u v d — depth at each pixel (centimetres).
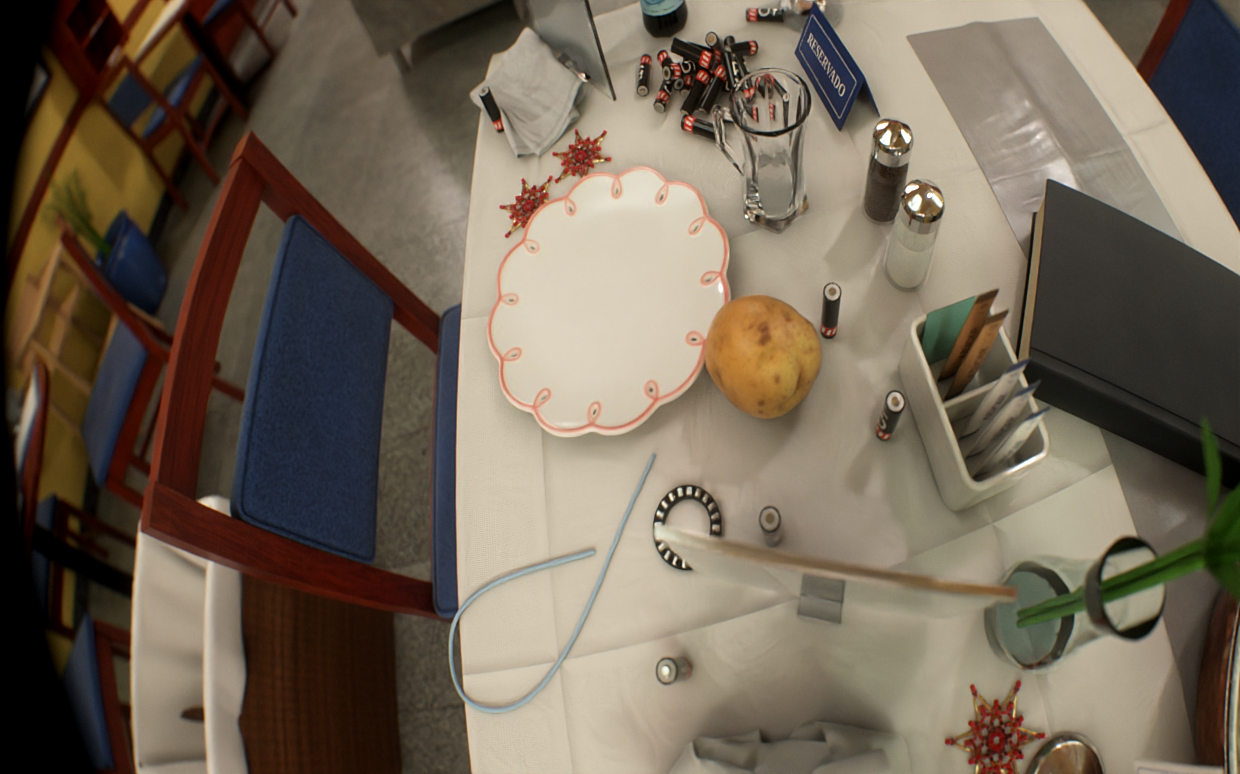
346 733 77.6
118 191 157.1
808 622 33.2
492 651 33.6
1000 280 42.1
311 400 50.1
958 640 31.5
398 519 116.2
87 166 131.1
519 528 37.5
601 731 31.3
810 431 38.7
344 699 80.5
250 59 256.2
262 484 40.2
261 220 174.8
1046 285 36.8
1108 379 33.2
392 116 185.8
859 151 49.1
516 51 59.3
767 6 60.7
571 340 42.9
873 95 52.5
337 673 81.0
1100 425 35.2
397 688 98.9
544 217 47.8
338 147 184.3
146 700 47.8
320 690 74.6
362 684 87.6
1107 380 33.2
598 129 54.3
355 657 88.1
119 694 89.5
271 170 48.6
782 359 34.0
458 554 36.1
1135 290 35.8
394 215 160.7
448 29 207.6
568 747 30.9
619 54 59.6
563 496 38.3
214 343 38.5
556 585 35.6
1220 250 40.9
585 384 41.0
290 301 49.1
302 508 44.9
